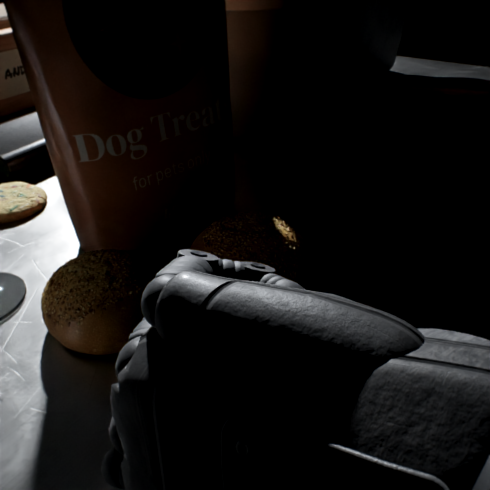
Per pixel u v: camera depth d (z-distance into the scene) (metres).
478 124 0.526
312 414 0.083
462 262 0.831
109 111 0.302
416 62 0.735
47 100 0.287
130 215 0.337
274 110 0.476
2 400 0.248
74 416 0.239
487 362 0.078
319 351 0.086
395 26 0.626
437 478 0.070
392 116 0.555
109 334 0.258
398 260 0.350
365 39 0.570
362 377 0.082
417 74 0.685
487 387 0.073
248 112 0.473
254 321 0.092
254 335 0.091
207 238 0.306
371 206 0.393
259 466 0.086
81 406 0.244
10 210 0.391
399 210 0.386
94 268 0.276
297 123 0.521
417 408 0.076
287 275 0.294
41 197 0.411
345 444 0.078
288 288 0.097
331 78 0.540
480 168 0.475
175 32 0.312
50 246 0.362
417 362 0.080
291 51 0.451
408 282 0.917
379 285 0.332
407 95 0.613
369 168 0.449
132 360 0.107
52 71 0.279
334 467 0.077
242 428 0.088
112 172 0.317
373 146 0.489
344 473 0.076
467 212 0.784
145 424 0.103
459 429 0.072
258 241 0.295
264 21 0.415
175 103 0.328
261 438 0.086
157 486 0.106
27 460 0.220
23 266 0.343
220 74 0.347
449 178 0.427
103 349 0.260
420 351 0.083
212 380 0.094
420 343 0.085
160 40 0.306
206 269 0.129
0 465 0.219
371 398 0.079
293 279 0.299
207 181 0.371
